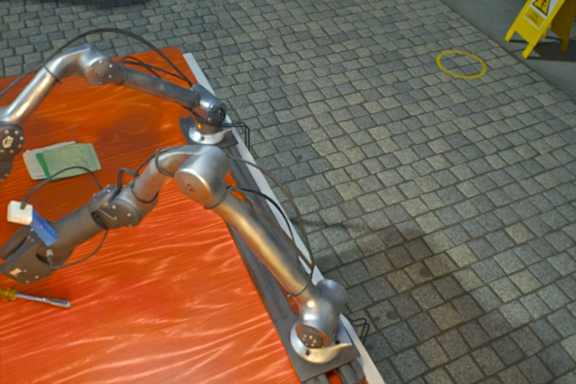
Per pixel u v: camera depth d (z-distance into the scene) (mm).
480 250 2365
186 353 1038
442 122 3024
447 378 1931
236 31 3605
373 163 2735
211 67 3283
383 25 3790
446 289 2207
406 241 2383
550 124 3068
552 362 1999
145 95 1623
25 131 1474
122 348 1038
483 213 2534
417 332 2057
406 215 2488
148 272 1167
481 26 3861
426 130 2954
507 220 2503
